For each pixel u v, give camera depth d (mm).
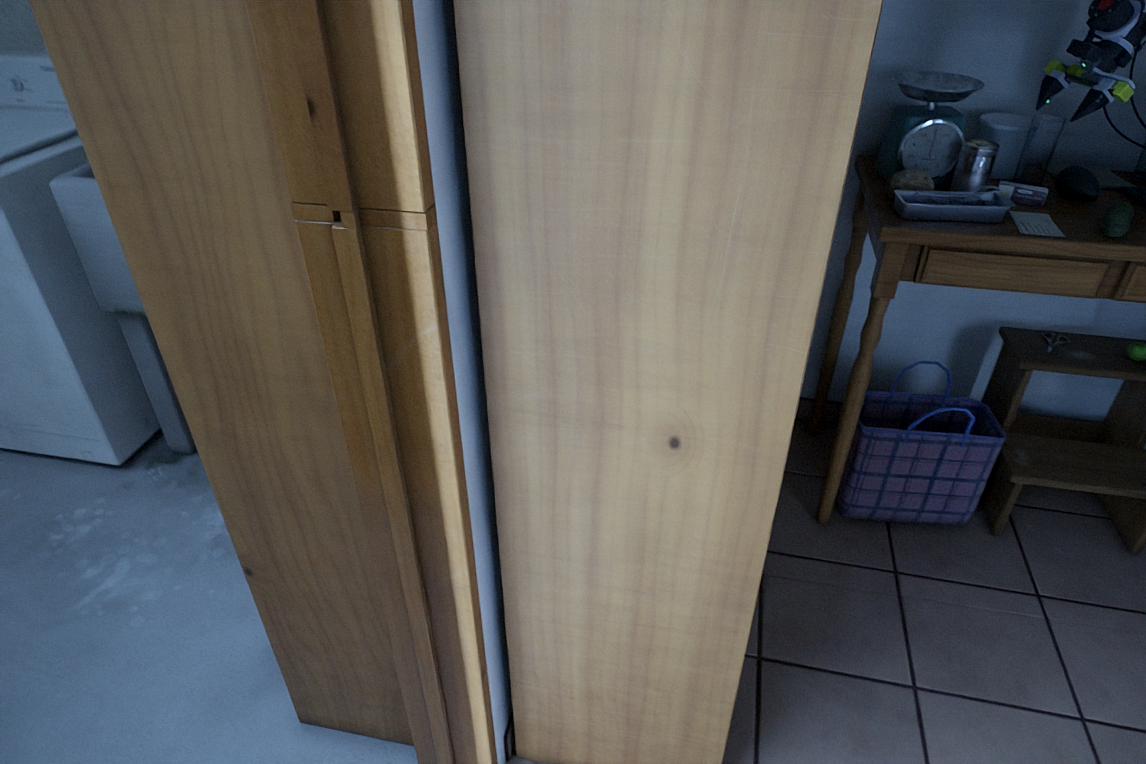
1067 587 1866
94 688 1634
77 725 1563
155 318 1007
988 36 1746
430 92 745
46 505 2110
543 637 1261
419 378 893
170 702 1606
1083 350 1967
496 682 1339
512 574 1185
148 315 1006
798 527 2038
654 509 1043
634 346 900
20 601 1830
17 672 1667
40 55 2141
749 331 856
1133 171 1842
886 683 1647
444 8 755
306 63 692
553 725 1409
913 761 1499
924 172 1636
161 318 1004
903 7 1748
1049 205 1633
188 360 1038
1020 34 1731
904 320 2184
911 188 1623
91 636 1746
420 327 850
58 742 1532
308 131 743
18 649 1716
